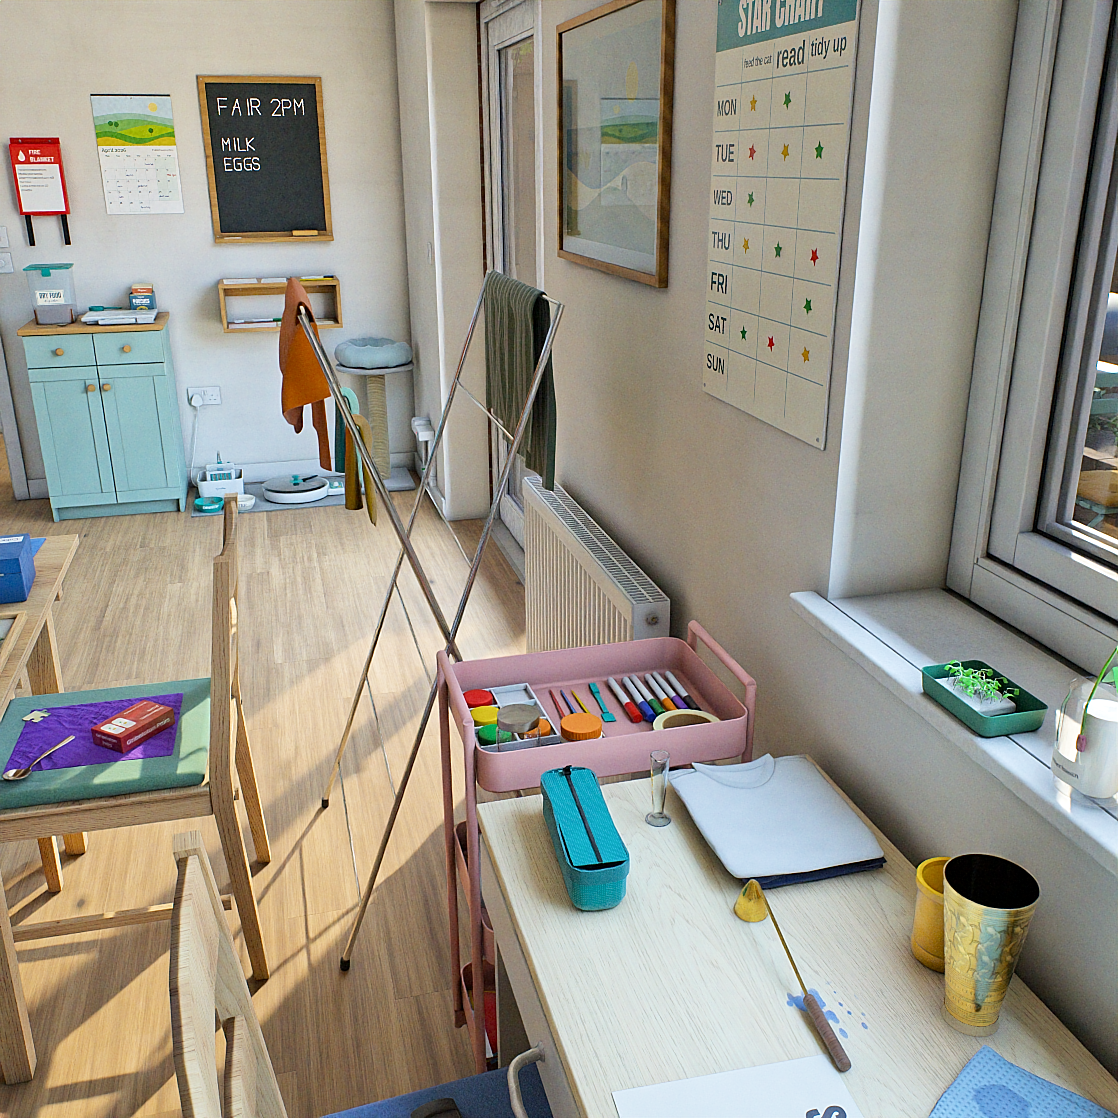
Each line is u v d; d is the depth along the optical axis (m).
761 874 1.234
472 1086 1.293
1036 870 1.107
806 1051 1.026
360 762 2.907
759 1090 0.982
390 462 5.601
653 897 1.241
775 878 1.250
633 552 2.289
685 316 1.883
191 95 4.828
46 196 4.771
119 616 3.853
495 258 4.414
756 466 1.662
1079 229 1.256
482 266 4.519
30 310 4.946
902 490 1.454
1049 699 1.204
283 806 2.711
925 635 1.368
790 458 1.550
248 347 5.246
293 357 1.820
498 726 1.498
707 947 1.162
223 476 5.274
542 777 1.364
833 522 1.446
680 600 2.041
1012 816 1.136
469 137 4.338
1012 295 1.327
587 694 1.750
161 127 4.836
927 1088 0.984
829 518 1.456
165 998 2.091
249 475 5.435
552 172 2.619
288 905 2.350
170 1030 2.013
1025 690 1.165
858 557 1.472
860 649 1.334
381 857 2.096
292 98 4.930
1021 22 1.267
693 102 1.763
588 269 2.409
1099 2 1.173
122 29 4.678
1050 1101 0.958
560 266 2.629
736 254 1.647
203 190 4.968
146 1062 1.942
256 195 5.025
